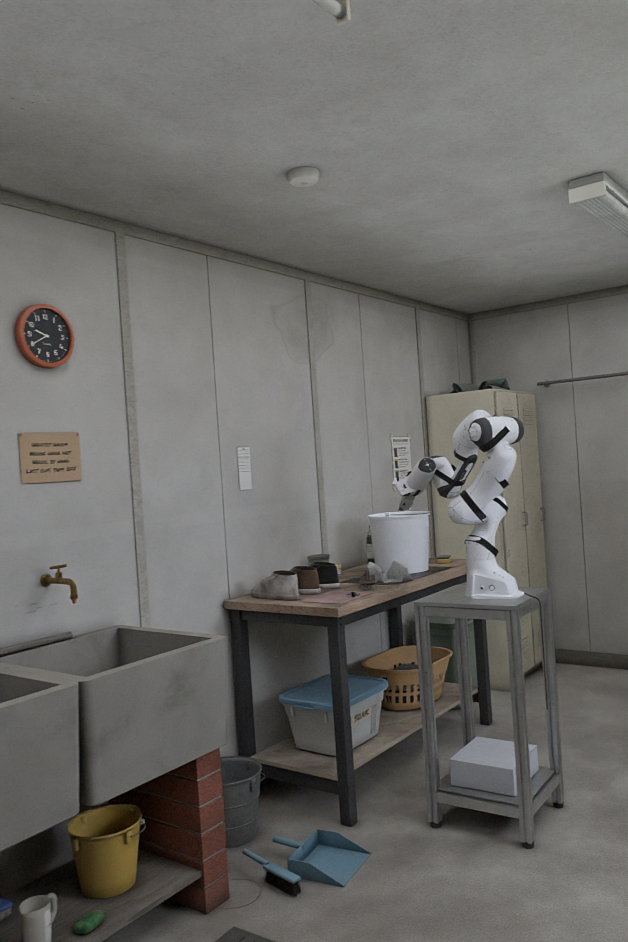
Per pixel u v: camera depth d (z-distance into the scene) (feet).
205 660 8.117
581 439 16.556
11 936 7.239
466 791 9.648
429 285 14.694
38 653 8.451
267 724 11.646
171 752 7.723
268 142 7.794
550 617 10.140
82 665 8.879
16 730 6.367
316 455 12.973
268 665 11.736
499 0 5.619
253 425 11.757
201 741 8.058
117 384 9.731
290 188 9.116
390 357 15.098
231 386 11.412
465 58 6.406
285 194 9.304
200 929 7.941
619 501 16.141
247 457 11.591
